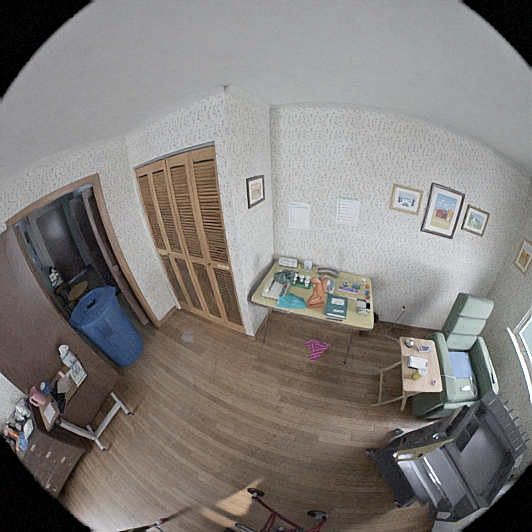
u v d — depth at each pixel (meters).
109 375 1.241
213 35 0.242
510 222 0.762
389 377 1.495
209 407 1.339
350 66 0.458
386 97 0.710
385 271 1.730
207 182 1.185
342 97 0.903
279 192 1.714
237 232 1.301
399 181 1.233
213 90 0.730
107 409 0.999
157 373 1.564
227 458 0.927
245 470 0.844
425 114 0.734
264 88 0.825
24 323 0.379
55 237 2.305
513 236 0.786
